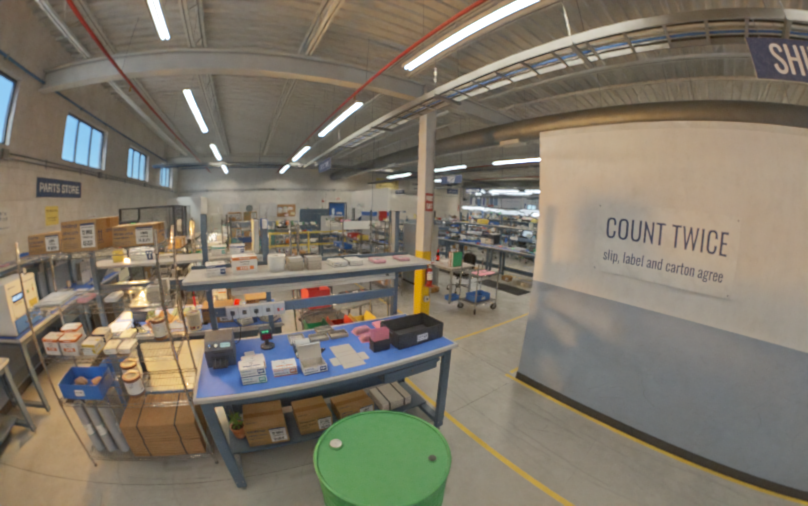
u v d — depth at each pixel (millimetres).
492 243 8004
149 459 1209
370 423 1202
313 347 1661
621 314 1921
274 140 9818
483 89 2530
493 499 1387
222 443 1222
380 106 6745
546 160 2498
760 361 768
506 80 2267
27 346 1124
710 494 665
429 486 832
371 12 2841
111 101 3218
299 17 2785
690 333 1358
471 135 5446
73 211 2514
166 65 2197
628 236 1849
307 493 1406
